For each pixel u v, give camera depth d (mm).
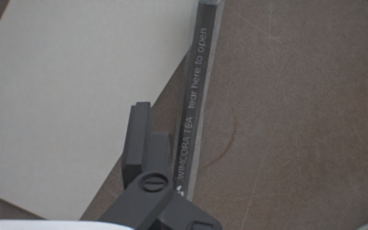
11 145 264
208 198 292
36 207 280
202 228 151
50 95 256
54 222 141
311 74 271
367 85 277
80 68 252
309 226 309
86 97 259
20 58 247
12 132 261
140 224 149
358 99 280
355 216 310
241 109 274
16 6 238
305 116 280
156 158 182
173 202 164
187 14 249
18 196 276
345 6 258
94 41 248
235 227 302
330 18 260
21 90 253
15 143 264
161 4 245
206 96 268
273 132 281
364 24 263
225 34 257
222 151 282
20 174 271
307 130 283
